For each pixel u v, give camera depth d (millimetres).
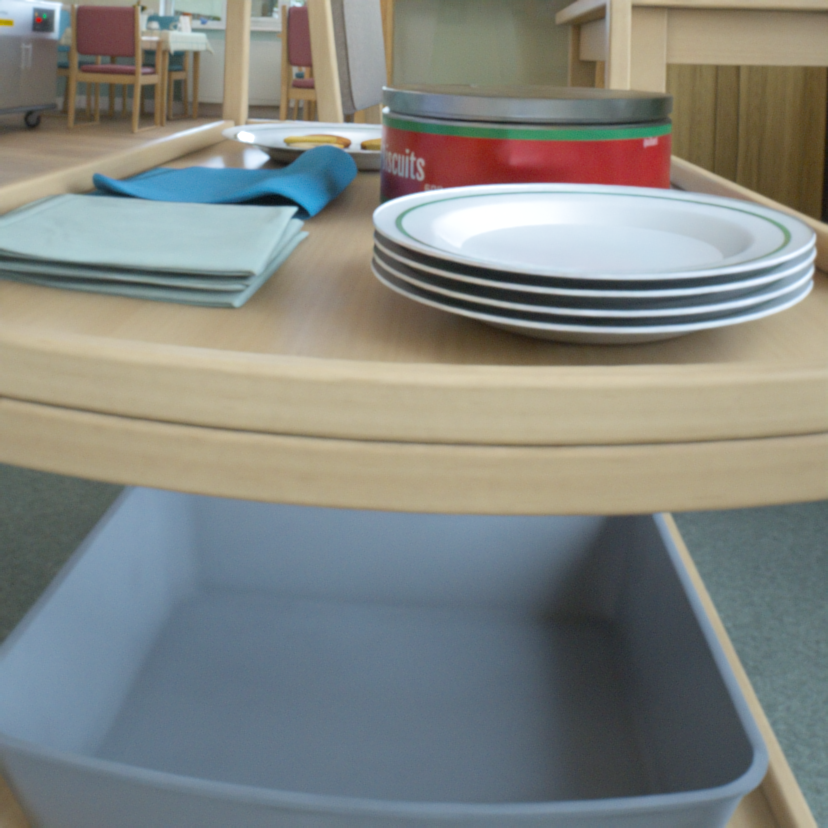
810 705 629
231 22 975
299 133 890
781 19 1128
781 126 2623
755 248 305
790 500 206
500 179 474
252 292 345
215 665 446
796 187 2608
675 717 354
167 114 7715
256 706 410
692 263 325
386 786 348
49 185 498
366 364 219
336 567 532
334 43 1381
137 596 464
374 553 533
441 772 360
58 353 214
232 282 330
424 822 245
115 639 419
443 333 307
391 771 360
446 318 325
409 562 532
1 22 5170
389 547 534
